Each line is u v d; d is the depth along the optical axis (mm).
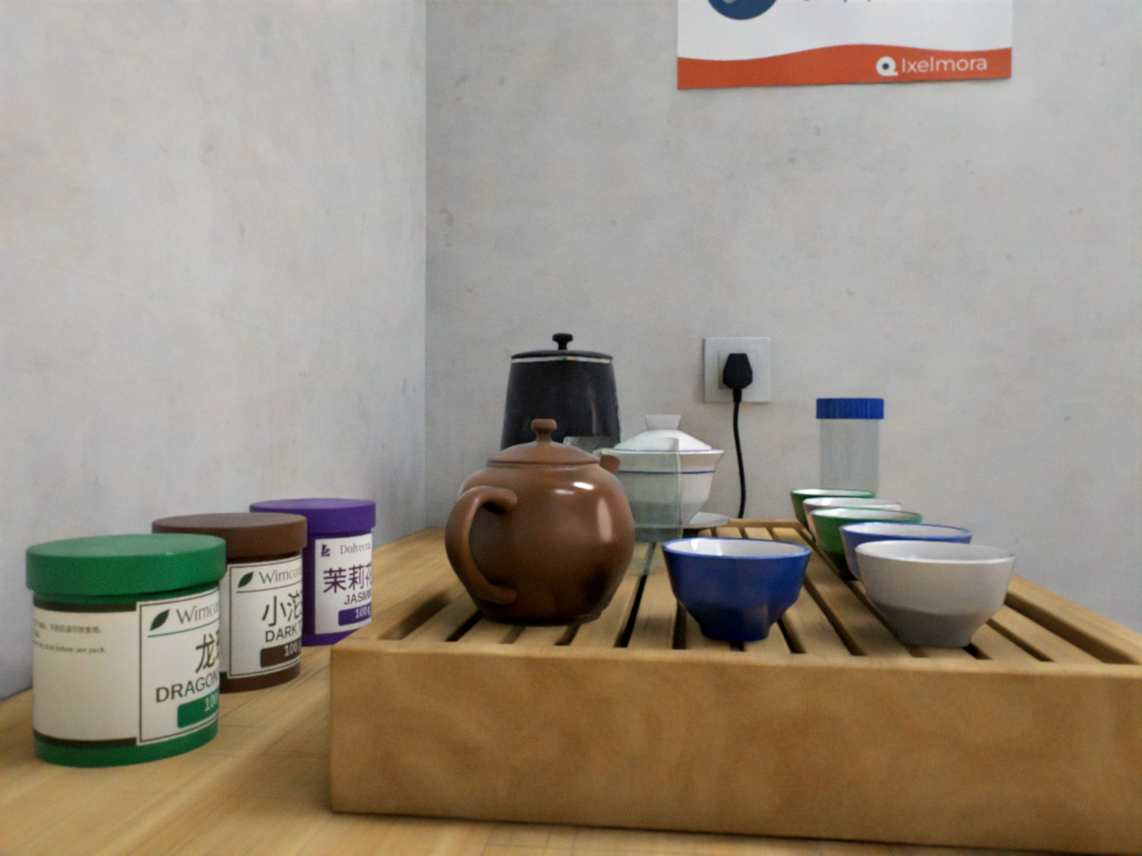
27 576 421
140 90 653
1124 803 330
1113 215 1242
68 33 577
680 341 1310
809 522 641
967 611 379
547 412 1075
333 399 1008
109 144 618
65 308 576
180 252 705
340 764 364
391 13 1193
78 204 588
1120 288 1242
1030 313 1255
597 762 352
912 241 1272
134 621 414
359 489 1089
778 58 1288
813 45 1282
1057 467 1254
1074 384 1250
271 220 857
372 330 1130
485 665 357
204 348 741
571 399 1074
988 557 414
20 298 538
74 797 379
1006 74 1253
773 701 344
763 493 1299
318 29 961
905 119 1272
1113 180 1242
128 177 640
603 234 1321
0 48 521
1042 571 1257
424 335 1349
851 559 479
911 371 1274
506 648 361
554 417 1072
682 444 716
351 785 363
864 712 340
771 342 1295
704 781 347
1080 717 332
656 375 1314
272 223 859
